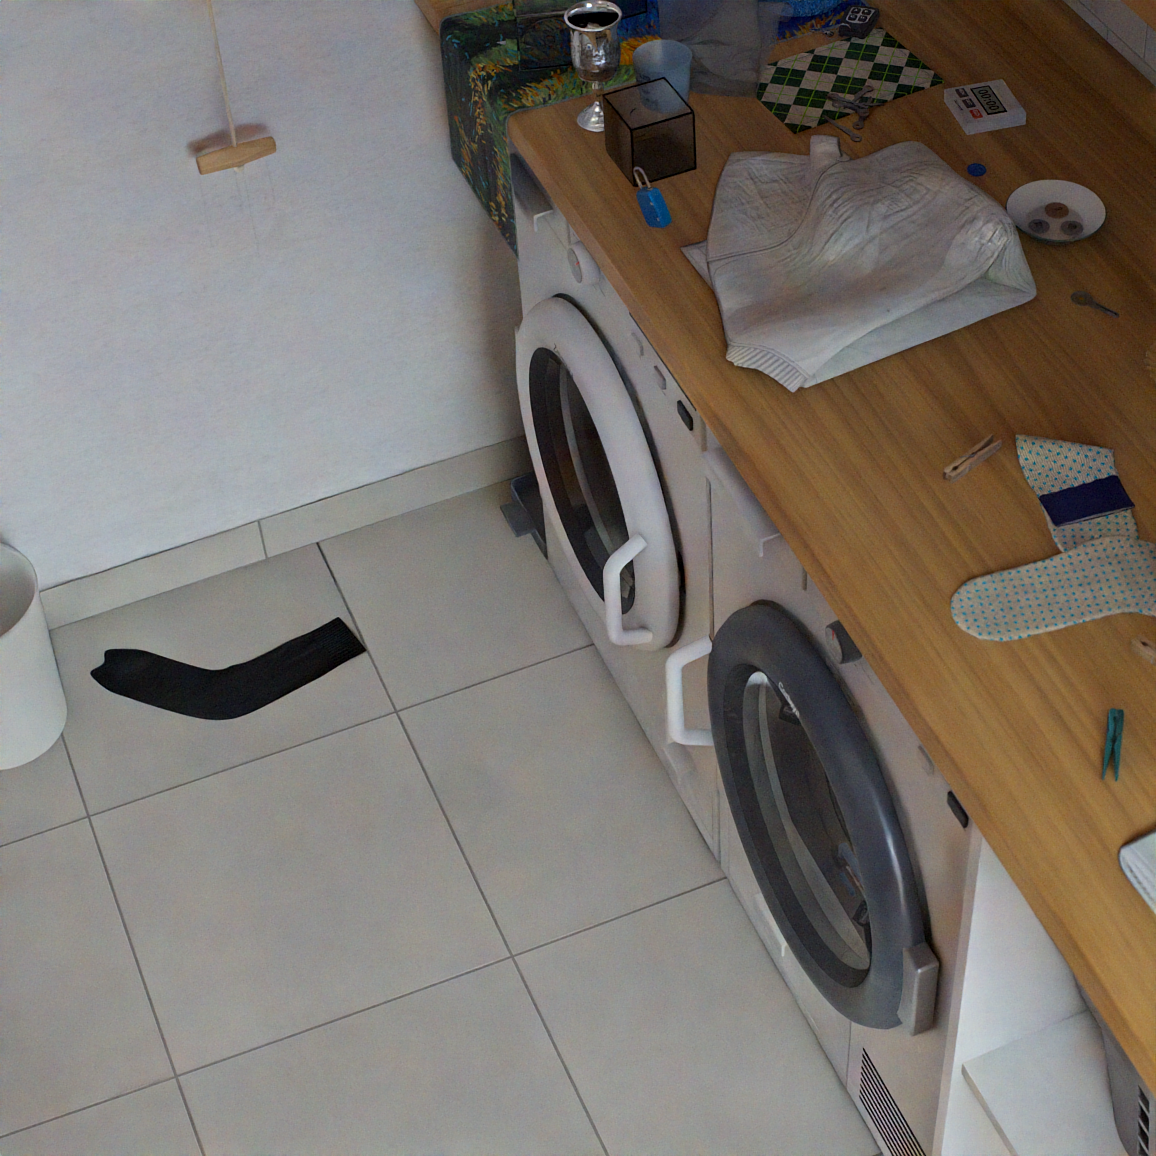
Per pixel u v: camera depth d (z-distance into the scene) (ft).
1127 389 7.300
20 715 10.202
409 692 10.587
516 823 10.019
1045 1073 7.279
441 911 9.720
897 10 8.922
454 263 10.488
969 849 6.776
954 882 6.988
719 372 7.482
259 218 9.911
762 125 8.426
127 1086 9.207
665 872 9.781
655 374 8.228
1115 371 7.363
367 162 9.929
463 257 10.485
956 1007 7.121
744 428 7.289
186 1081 9.208
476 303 10.697
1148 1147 6.777
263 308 10.246
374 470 11.154
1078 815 6.141
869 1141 8.804
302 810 10.149
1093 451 7.028
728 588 8.301
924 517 6.961
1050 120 8.347
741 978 9.379
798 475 7.125
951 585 6.759
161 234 9.769
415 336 10.691
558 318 8.952
